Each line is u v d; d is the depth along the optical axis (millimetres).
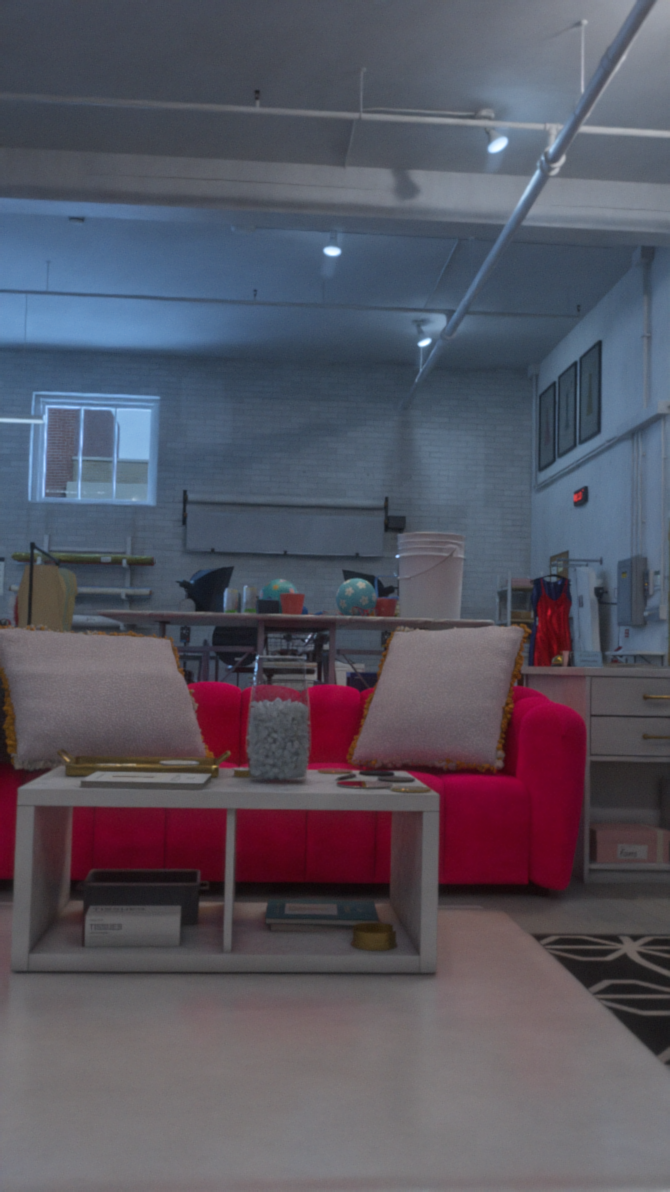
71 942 2693
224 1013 2320
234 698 4071
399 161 7566
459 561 4750
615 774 4128
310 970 2625
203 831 3479
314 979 2587
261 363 12546
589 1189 1557
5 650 3504
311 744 4056
